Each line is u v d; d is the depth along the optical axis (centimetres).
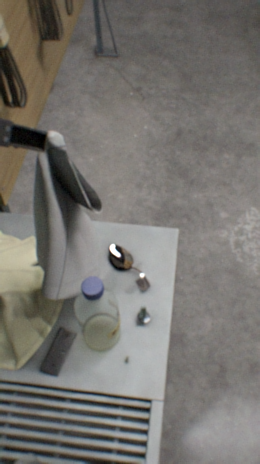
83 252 67.3
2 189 131.1
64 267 62.9
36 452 70.7
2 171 130.0
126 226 92.9
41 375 74.9
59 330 78.6
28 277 84.8
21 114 140.8
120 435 69.2
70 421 73.3
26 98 122.9
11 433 69.7
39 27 140.6
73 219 62.1
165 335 78.6
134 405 71.8
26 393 76.1
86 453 67.8
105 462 69.7
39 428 72.8
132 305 82.2
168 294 83.4
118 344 77.8
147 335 78.7
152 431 69.4
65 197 59.4
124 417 73.5
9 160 134.5
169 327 79.5
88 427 72.7
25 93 122.5
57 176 60.1
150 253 88.8
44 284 63.2
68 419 71.4
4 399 73.0
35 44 147.5
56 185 57.1
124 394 72.8
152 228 92.4
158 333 78.9
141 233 91.7
